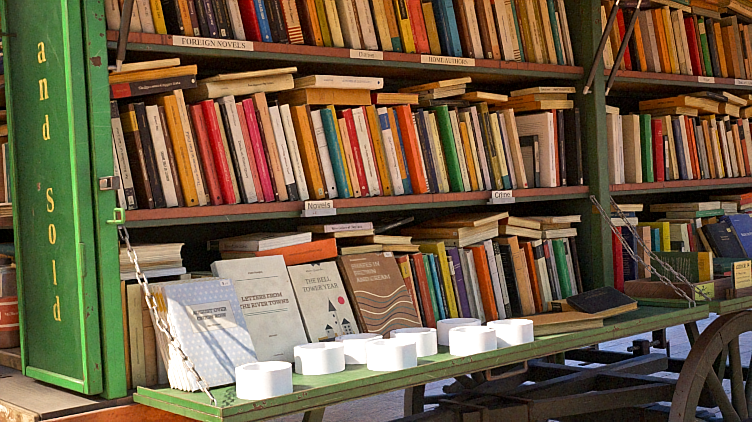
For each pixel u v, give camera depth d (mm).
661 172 2988
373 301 2156
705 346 3230
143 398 1739
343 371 1879
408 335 1998
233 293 1890
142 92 1875
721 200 3463
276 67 2302
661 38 3045
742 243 3198
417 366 1810
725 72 3299
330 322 2066
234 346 1831
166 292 1804
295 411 1624
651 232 3021
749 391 3460
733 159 3340
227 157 2002
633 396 3556
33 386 1937
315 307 2058
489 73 2504
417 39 2358
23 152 1941
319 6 2148
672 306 2563
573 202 2807
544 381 3743
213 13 1975
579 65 2764
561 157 2715
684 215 3220
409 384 1796
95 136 1745
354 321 2109
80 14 1737
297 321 2012
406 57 2300
